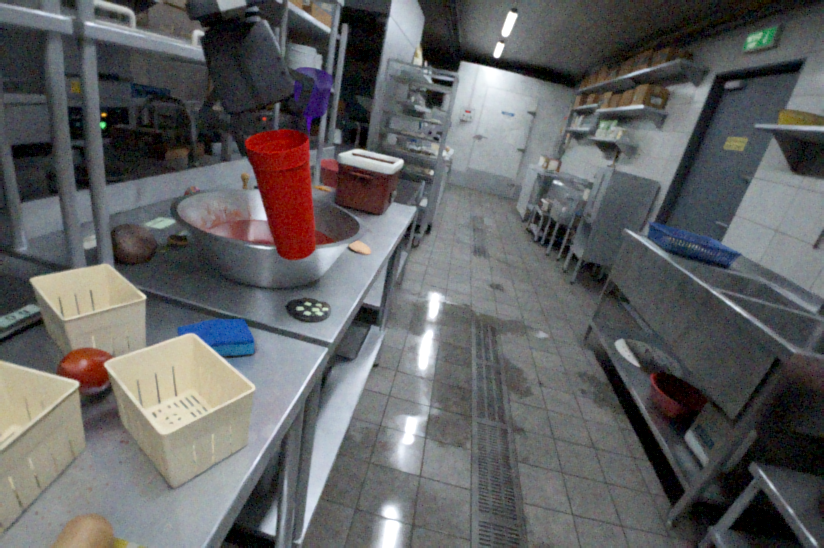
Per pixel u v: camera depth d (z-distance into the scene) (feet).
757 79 8.379
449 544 4.072
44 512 1.050
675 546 4.515
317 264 2.555
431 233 14.835
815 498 3.600
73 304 1.795
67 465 1.191
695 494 4.491
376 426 5.428
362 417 5.529
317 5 6.402
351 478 4.580
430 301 9.442
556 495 4.942
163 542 1.071
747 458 5.304
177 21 13.667
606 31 14.021
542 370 7.657
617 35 14.127
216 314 2.240
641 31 12.947
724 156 9.122
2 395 1.202
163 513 1.146
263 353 1.964
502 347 8.156
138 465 1.267
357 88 32.503
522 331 9.016
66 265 2.292
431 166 13.685
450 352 7.567
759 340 4.044
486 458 5.302
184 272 2.536
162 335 1.912
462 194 24.333
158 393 1.573
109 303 1.938
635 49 15.207
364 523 4.101
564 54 19.414
